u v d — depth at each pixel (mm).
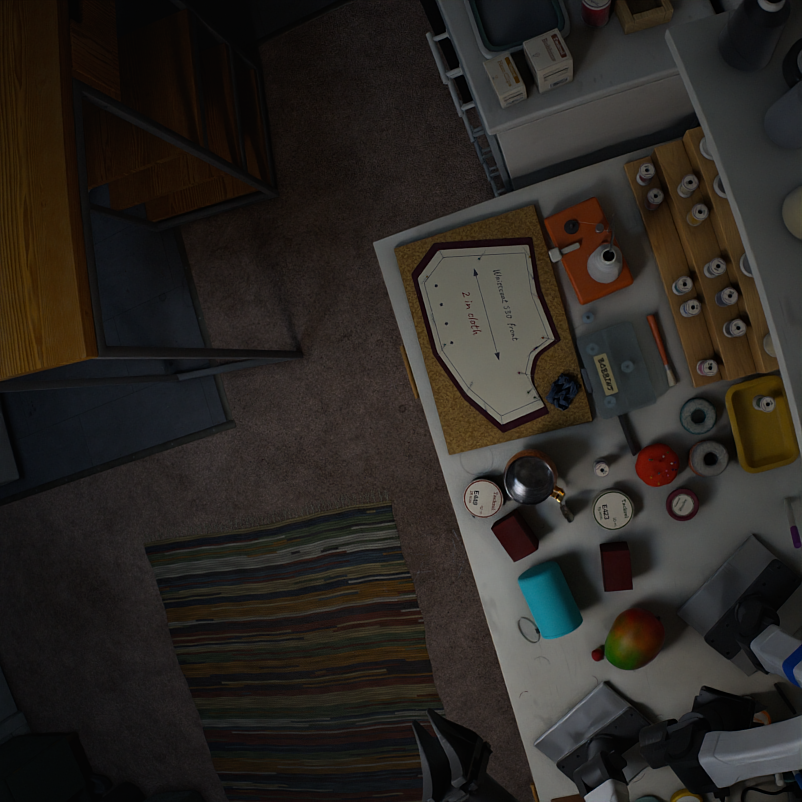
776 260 566
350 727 2088
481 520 1132
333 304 1954
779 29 469
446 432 1121
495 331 1078
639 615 1014
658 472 1001
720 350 944
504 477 1017
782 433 975
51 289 1056
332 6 1854
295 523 2060
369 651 2037
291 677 2128
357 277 1925
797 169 550
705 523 1028
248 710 2194
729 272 919
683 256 981
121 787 2368
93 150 1593
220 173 1737
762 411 982
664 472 1002
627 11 743
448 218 1094
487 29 825
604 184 1018
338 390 1977
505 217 1056
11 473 2295
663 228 985
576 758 1102
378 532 1986
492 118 840
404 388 1921
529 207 1044
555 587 1034
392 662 2020
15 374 1098
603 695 1088
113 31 1174
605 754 996
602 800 922
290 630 2108
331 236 1934
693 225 932
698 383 995
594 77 797
